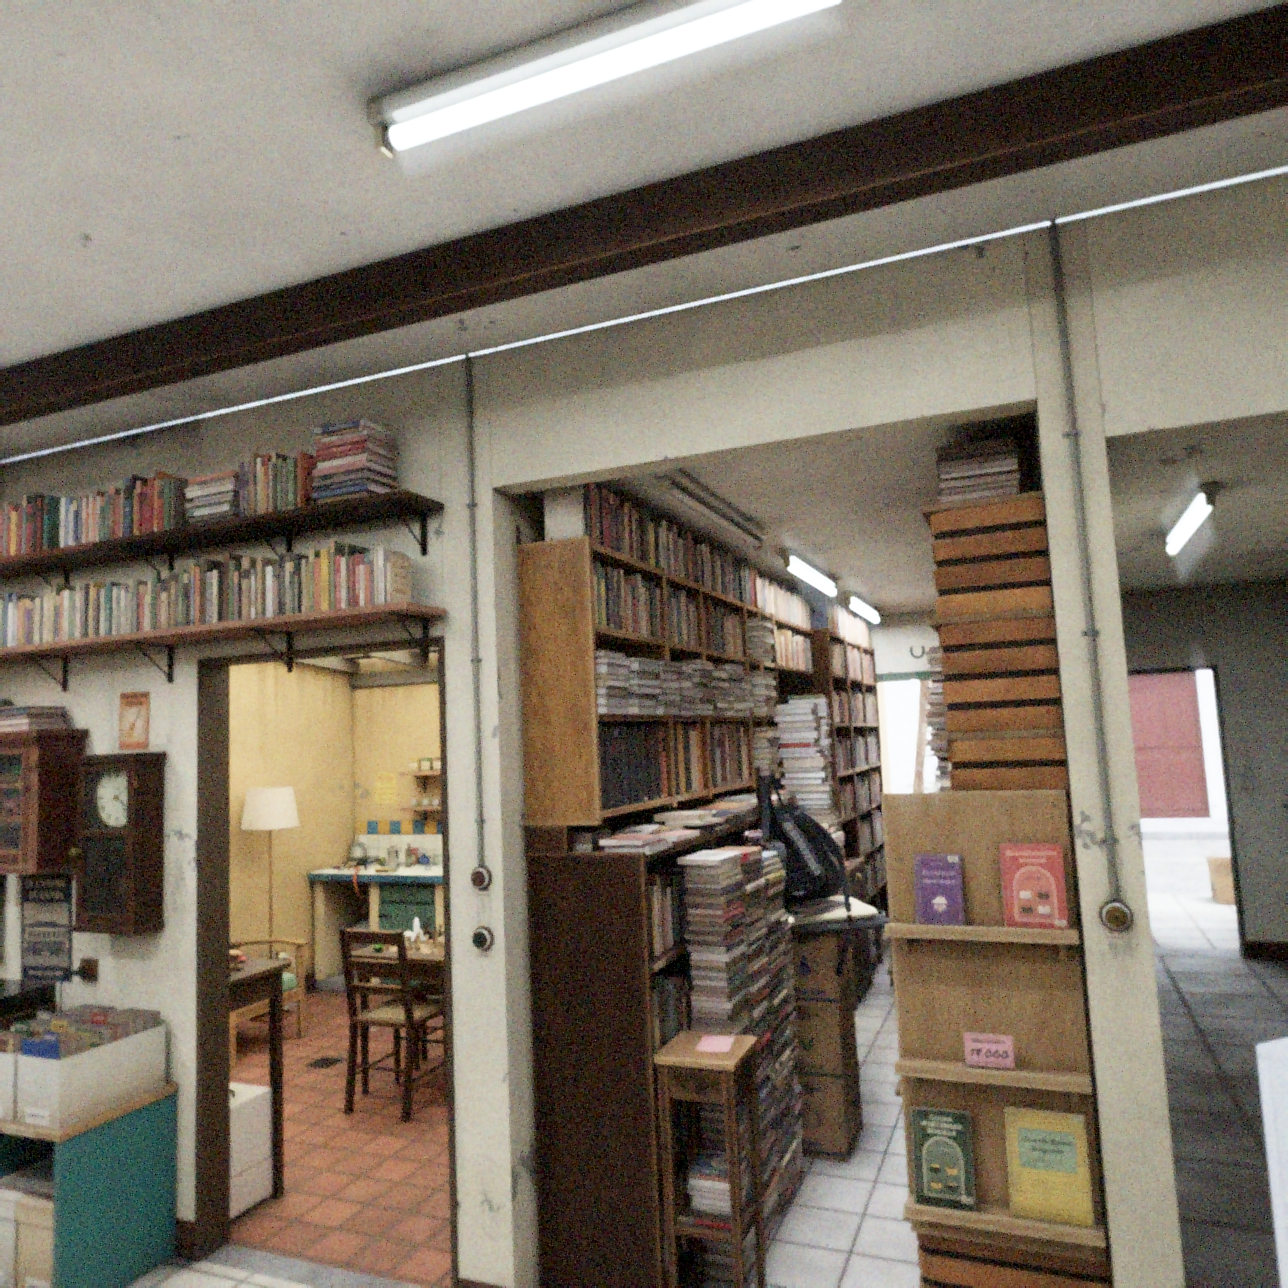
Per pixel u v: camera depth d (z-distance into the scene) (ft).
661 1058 9.963
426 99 6.352
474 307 8.640
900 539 16.676
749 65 6.391
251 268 8.779
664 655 12.798
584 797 10.506
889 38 6.196
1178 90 6.226
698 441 9.741
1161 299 8.166
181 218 7.917
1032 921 8.382
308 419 11.801
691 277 9.308
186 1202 11.616
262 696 23.488
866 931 22.416
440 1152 14.244
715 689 14.344
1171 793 51.850
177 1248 11.590
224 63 6.167
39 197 7.540
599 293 9.560
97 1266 10.661
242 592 11.086
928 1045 8.804
